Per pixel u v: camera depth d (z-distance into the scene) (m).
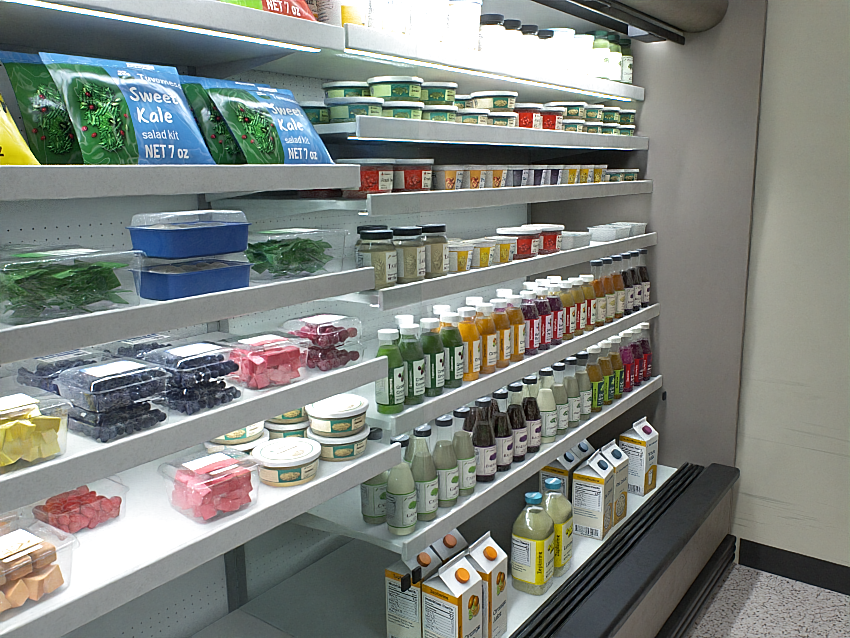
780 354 2.462
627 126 2.473
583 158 2.705
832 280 2.334
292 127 1.286
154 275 1.108
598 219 2.710
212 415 1.095
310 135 1.319
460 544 1.756
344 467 1.317
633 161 2.597
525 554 1.881
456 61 1.634
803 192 2.341
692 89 2.440
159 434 1.025
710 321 2.531
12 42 1.281
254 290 1.170
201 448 1.452
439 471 1.638
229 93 1.236
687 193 2.505
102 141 1.003
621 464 2.249
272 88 1.360
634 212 2.625
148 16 1.036
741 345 2.484
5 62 1.076
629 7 2.030
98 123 1.006
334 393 1.305
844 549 2.445
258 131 1.223
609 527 2.231
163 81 1.120
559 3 2.035
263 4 1.223
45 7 1.021
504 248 1.837
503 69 1.793
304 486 1.240
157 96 1.087
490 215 2.633
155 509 1.190
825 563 2.482
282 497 1.199
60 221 1.401
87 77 1.024
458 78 1.950
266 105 1.266
